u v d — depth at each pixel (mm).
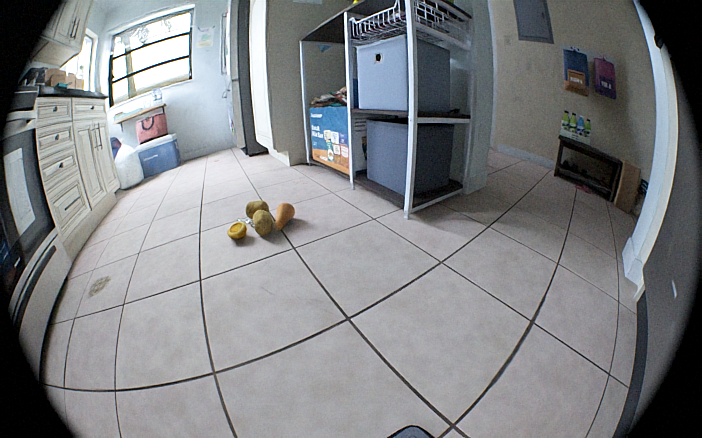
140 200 1133
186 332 368
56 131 287
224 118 2307
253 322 422
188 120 2053
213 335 377
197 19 1520
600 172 1027
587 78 785
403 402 269
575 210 792
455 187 918
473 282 503
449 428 210
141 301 413
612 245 489
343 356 359
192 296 469
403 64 606
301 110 1366
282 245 682
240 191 1118
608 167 937
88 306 313
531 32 1086
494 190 1028
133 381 205
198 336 366
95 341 229
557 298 386
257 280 542
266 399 270
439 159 849
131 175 1396
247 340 379
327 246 674
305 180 1210
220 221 829
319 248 666
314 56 1247
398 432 216
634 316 185
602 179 1021
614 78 536
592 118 955
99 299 359
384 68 674
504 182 1144
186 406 214
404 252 633
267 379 307
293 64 1202
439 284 510
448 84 734
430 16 675
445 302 458
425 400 267
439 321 414
